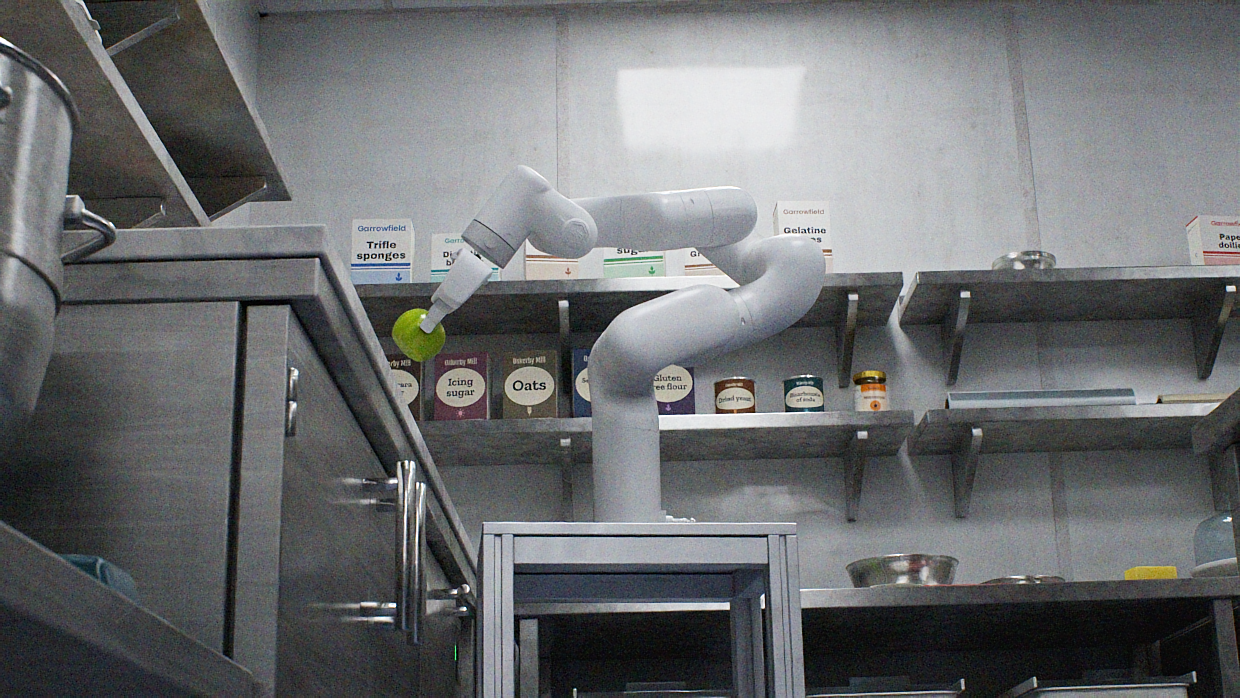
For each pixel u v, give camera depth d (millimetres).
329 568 1656
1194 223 4164
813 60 4501
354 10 4536
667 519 2313
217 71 2891
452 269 2234
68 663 1025
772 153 4420
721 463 4168
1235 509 2166
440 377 4051
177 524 1429
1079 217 4358
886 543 4104
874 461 4166
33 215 1110
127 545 1424
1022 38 4516
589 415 4011
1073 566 4082
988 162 4407
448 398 4033
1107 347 4250
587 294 4004
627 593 2415
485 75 4496
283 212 4381
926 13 4541
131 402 1462
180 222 2649
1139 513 4120
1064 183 4387
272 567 1419
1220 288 4047
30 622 874
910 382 4227
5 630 899
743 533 2187
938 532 4110
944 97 4465
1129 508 4124
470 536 4118
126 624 1021
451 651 2788
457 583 2841
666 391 4030
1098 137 4426
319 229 1505
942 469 4158
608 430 2328
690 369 4048
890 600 3359
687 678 4009
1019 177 4393
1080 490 4139
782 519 4124
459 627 3172
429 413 4213
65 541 1425
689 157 4418
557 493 4149
